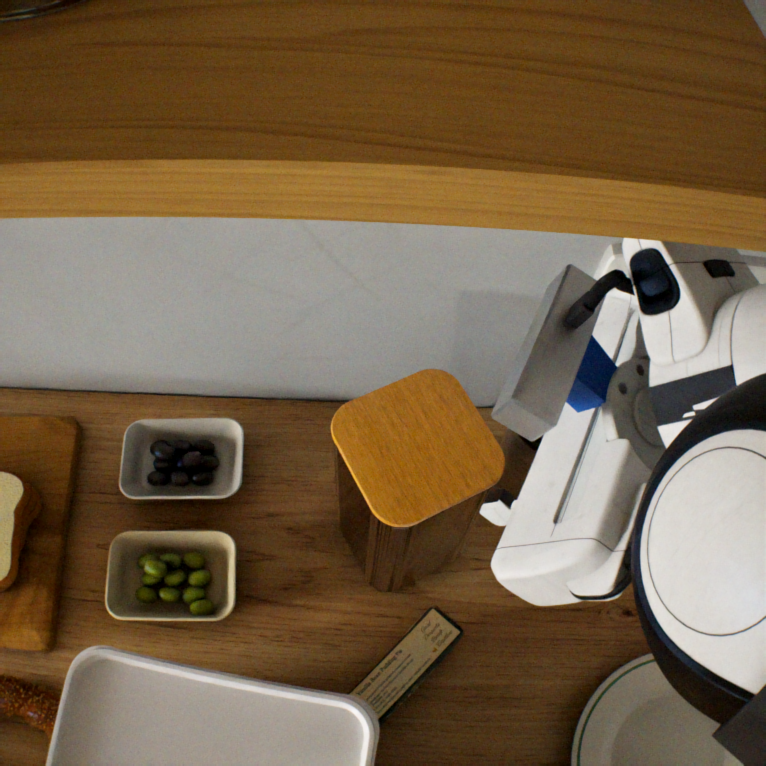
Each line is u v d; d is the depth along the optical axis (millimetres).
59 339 673
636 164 184
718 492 174
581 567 325
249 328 651
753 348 272
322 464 730
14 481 647
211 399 760
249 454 732
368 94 192
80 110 187
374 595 669
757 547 161
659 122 193
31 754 578
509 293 596
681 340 302
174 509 701
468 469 509
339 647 644
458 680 633
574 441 381
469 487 502
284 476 723
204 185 184
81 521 690
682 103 198
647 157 185
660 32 217
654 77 204
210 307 623
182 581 647
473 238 537
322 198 188
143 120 185
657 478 197
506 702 624
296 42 203
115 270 578
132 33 205
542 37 210
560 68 202
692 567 175
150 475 694
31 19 211
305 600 664
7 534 622
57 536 663
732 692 163
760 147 192
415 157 181
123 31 206
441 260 561
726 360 281
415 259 561
